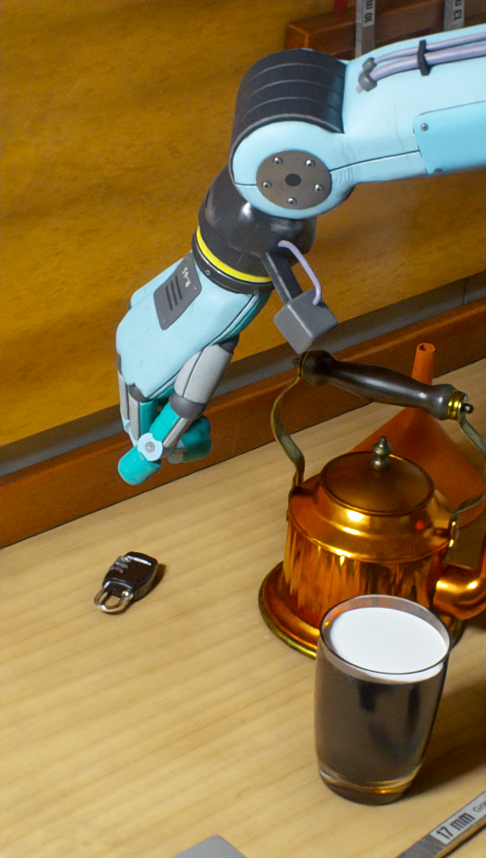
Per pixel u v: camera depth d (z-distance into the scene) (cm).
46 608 166.6
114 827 148.3
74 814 149.0
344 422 190.6
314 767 154.8
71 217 162.5
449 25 174.7
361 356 189.7
